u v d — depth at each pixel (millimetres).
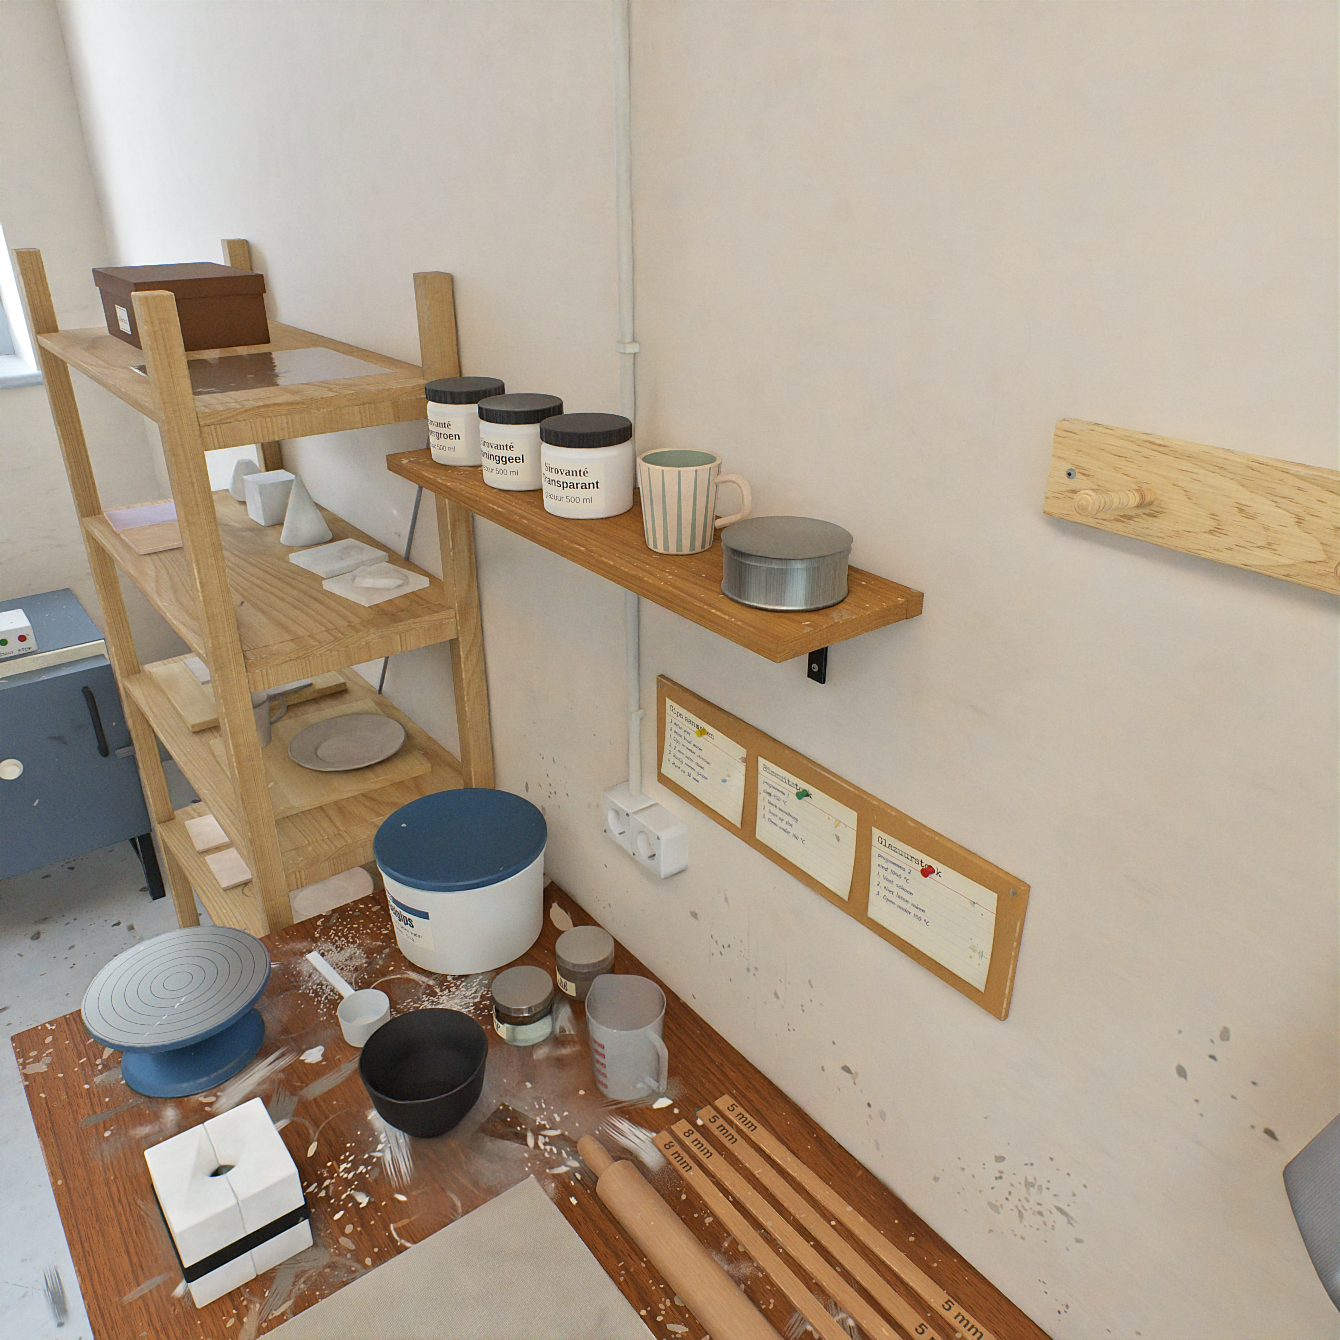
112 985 1350
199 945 1418
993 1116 1047
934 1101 1113
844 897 1114
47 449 3139
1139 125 690
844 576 912
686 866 1384
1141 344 727
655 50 1032
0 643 2523
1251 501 678
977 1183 1093
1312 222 626
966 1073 1062
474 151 1343
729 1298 1040
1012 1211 1061
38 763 2569
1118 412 753
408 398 1492
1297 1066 775
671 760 1322
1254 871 762
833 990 1203
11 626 2542
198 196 2272
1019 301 792
